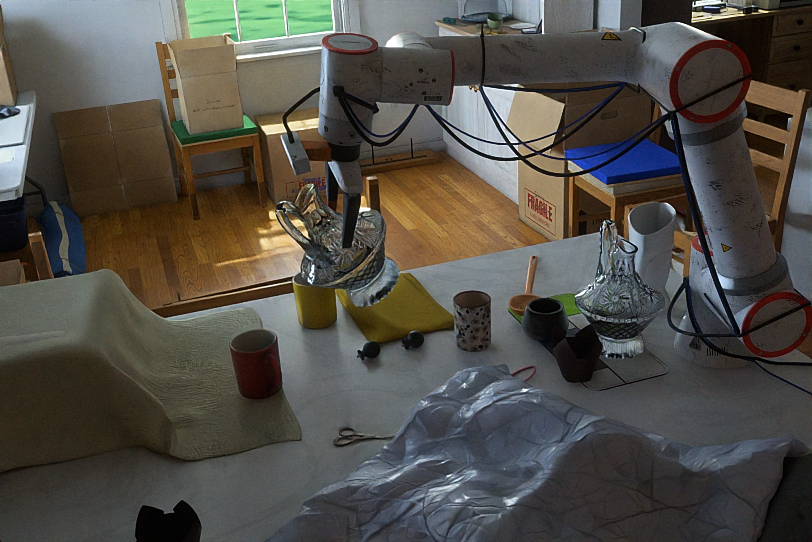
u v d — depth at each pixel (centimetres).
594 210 433.4
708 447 128.3
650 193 380.5
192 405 158.9
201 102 483.0
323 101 127.7
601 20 456.4
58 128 509.3
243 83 536.5
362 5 542.0
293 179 517.3
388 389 160.1
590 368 156.1
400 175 554.0
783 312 140.9
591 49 137.2
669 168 377.1
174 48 496.8
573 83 402.3
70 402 147.5
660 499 117.4
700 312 159.2
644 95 419.4
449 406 138.2
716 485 116.4
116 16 499.6
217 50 474.2
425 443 135.6
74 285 171.8
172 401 159.6
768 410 147.2
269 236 475.0
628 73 139.4
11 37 486.5
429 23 559.9
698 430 143.3
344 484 126.2
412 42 132.1
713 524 111.7
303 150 129.9
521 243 446.2
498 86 142.8
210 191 548.1
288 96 548.3
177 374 168.2
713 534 109.9
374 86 125.1
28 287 172.5
